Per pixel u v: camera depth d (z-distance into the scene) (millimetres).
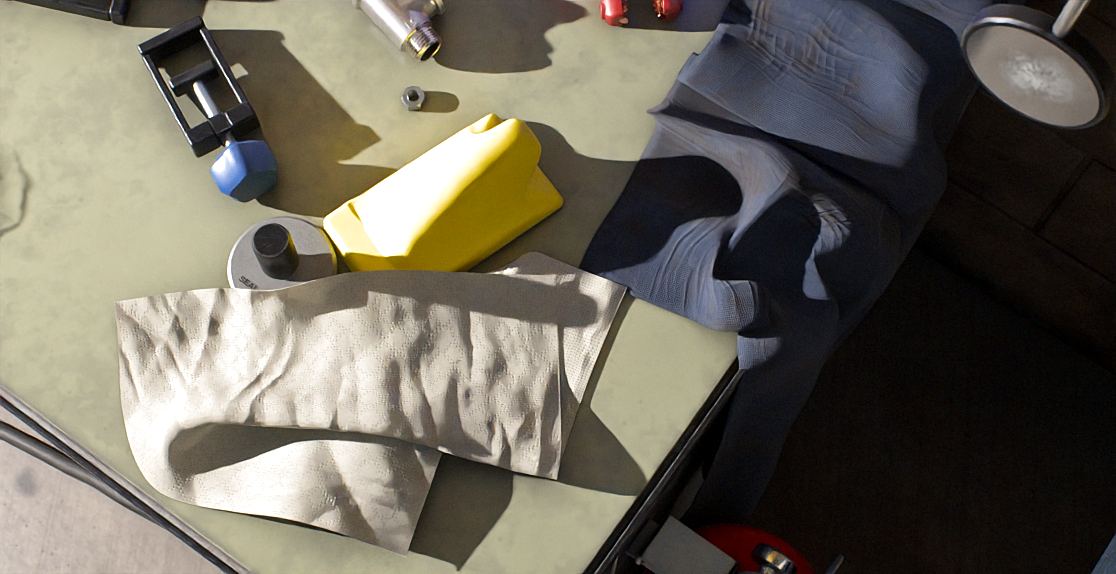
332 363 961
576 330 982
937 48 1030
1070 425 1945
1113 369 1947
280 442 955
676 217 993
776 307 968
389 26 1020
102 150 1018
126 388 971
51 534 1902
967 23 1040
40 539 1900
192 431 945
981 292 1994
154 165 1015
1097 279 1797
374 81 1032
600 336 981
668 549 1032
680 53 1039
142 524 1906
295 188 1011
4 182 1011
